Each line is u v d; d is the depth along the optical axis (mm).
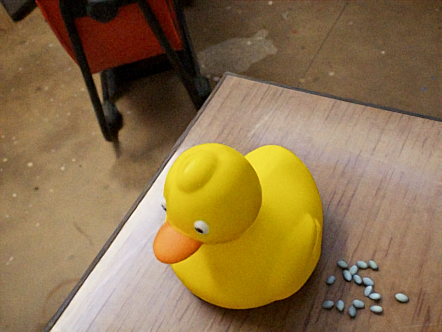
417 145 267
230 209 186
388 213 246
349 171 265
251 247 210
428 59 1319
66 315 246
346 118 287
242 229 194
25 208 1273
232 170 187
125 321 238
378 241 239
